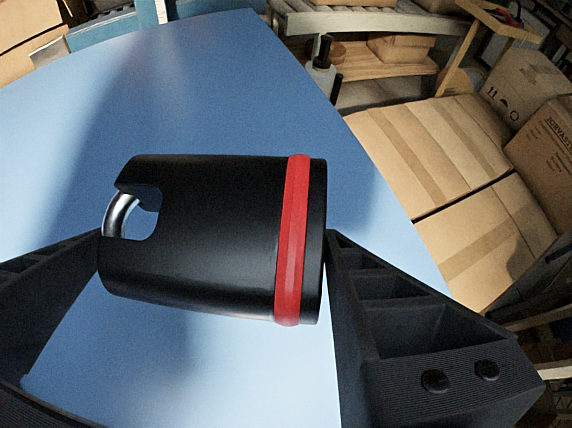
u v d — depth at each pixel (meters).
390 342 0.057
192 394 0.203
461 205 0.738
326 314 0.246
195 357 0.219
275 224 0.086
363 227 0.291
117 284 0.087
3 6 0.410
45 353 0.197
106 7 0.804
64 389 0.185
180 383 0.206
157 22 0.611
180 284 0.084
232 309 0.084
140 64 0.407
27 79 0.396
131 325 0.225
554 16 1.192
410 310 0.054
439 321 0.055
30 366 0.056
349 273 0.069
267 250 0.084
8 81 0.609
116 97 0.364
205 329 0.232
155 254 0.086
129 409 0.188
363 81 1.661
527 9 1.515
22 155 0.305
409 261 0.276
